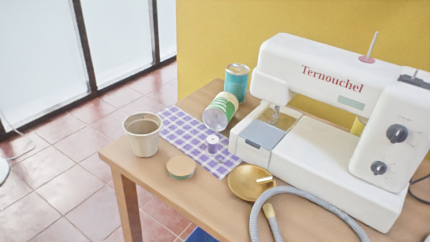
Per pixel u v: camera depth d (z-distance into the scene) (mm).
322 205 677
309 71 618
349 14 821
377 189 634
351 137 765
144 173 730
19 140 1915
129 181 850
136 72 2595
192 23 1145
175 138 834
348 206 655
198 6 1094
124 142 812
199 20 1119
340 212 659
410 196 726
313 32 898
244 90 969
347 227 647
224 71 1160
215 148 777
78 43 2102
